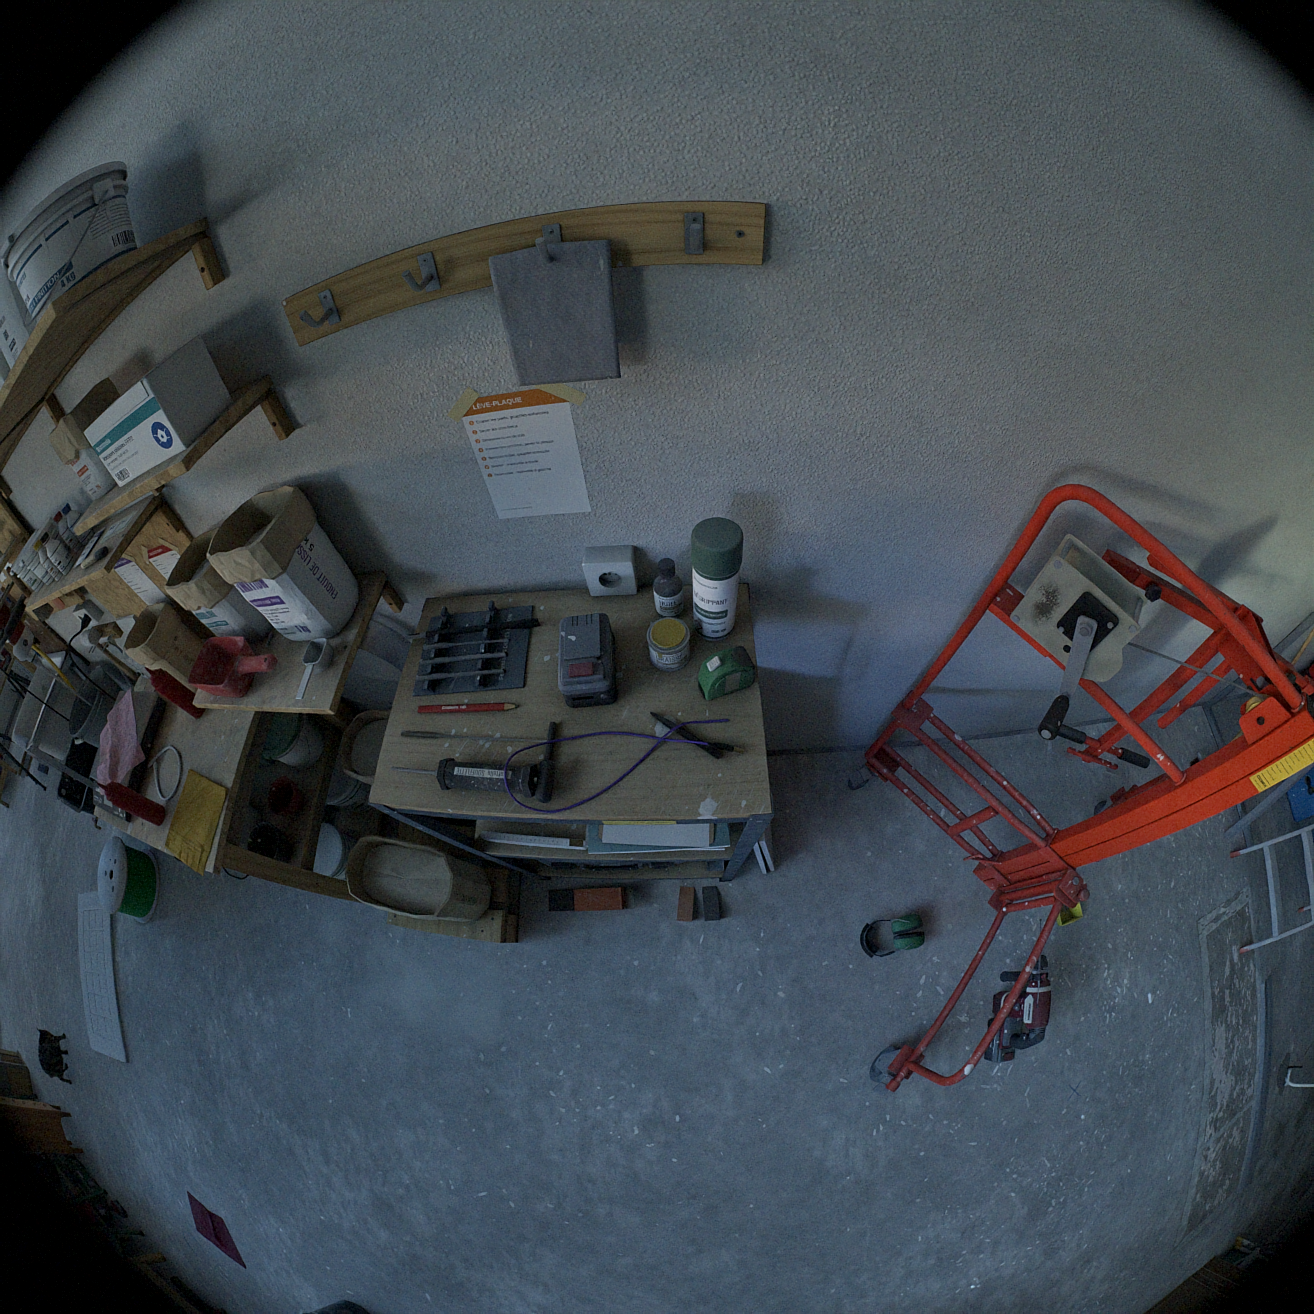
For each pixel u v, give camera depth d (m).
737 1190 0.791
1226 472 0.502
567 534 0.718
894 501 0.671
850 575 0.818
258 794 1.018
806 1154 0.856
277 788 0.987
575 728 0.662
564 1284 0.519
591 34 0.154
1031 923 1.203
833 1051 1.049
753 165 0.289
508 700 0.686
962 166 0.254
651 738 0.653
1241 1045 0.620
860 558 0.781
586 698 0.654
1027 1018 0.873
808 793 1.509
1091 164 0.194
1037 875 1.005
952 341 0.442
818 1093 0.975
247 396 0.366
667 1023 1.117
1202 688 0.600
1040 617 0.656
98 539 0.428
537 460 0.595
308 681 0.587
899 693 1.224
